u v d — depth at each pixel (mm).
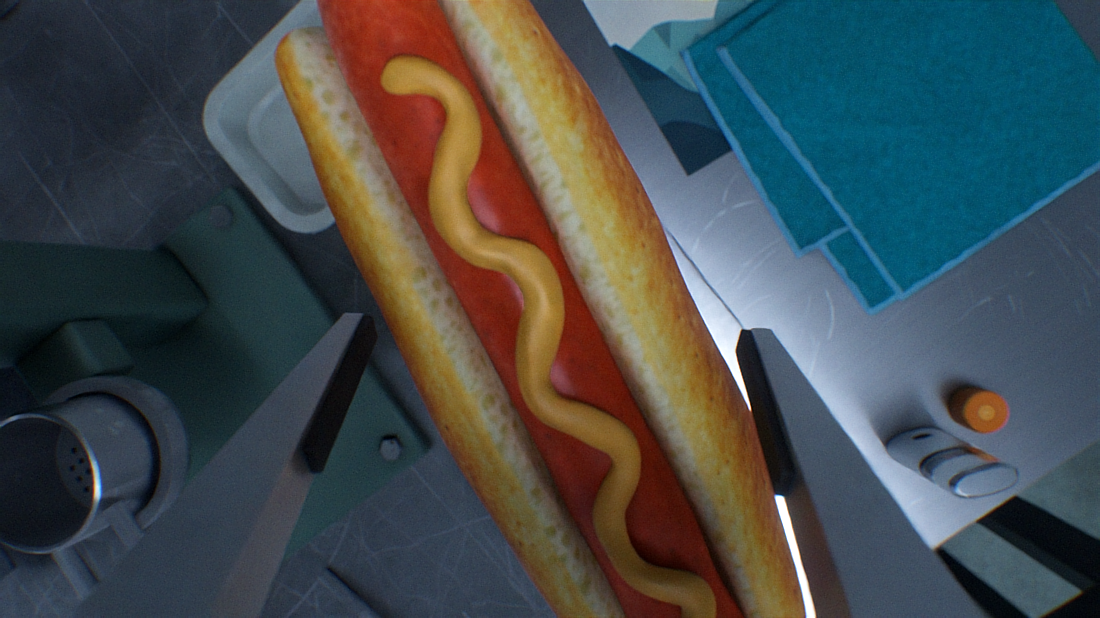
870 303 374
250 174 388
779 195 378
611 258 97
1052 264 363
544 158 95
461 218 89
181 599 71
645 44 388
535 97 94
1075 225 362
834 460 87
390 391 411
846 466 86
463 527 407
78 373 300
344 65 92
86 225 435
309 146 99
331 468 402
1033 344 365
